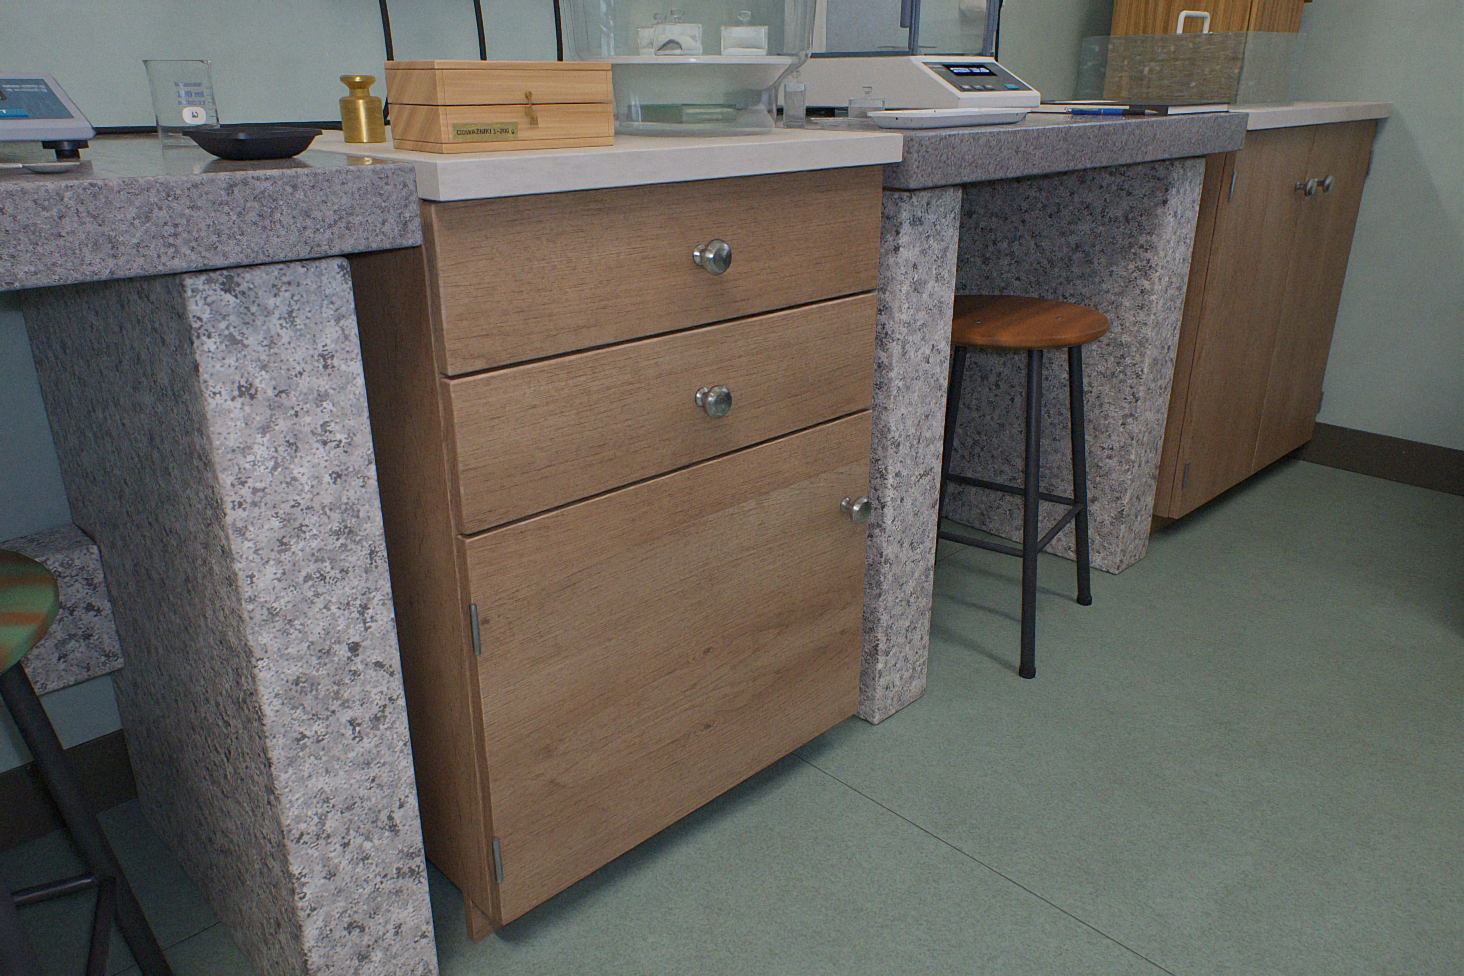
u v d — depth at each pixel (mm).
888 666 1492
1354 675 1642
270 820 915
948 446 1883
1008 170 1315
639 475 1046
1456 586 1927
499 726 1003
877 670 1480
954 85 1484
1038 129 1337
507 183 840
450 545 942
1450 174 2210
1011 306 1682
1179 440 2013
